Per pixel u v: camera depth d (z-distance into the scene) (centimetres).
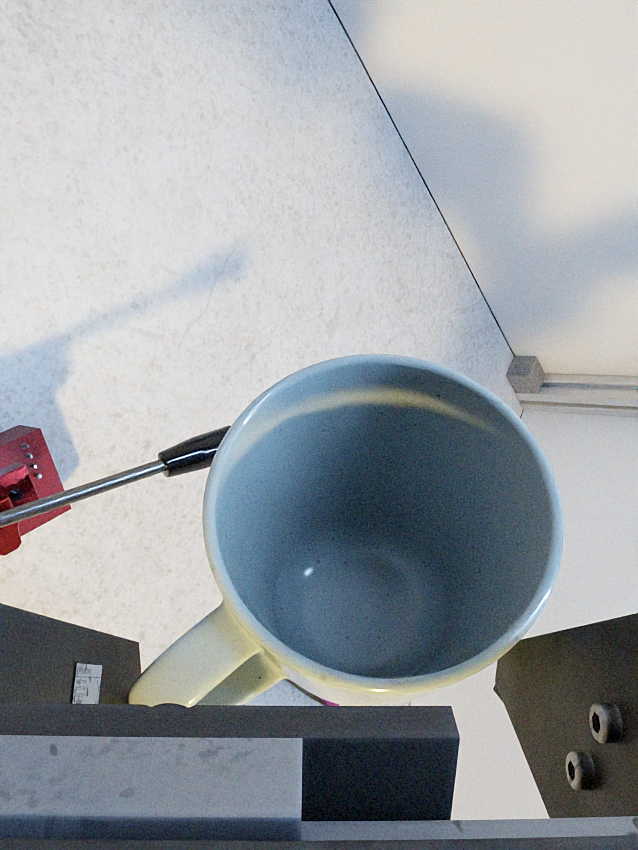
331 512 22.5
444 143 71.2
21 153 42.8
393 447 19.6
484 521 18.6
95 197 46.9
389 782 5.9
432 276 79.4
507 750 73.5
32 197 43.5
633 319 80.5
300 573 22.9
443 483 19.7
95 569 49.0
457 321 84.3
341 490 21.6
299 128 61.3
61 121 44.6
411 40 62.9
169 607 54.2
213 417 56.3
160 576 53.3
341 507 22.4
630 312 79.8
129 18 47.7
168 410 52.8
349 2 62.3
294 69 60.3
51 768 5.3
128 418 50.2
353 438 19.3
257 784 5.3
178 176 51.9
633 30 53.6
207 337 55.2
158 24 49.5
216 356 56.0
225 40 54.3
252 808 5.0
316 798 6.0
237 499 16.7
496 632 14.8
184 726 5.8
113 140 47.6
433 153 72.9
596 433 91.4
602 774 10.6
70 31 44.5
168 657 14.2
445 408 17.4
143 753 5.5
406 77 66.4
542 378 96.0
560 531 14.5
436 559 22.3
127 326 49.6
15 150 42.5
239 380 58.1
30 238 43.7
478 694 78.8
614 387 90.3
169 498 53.5
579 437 92.4
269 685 18.5
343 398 17.6
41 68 43.3
